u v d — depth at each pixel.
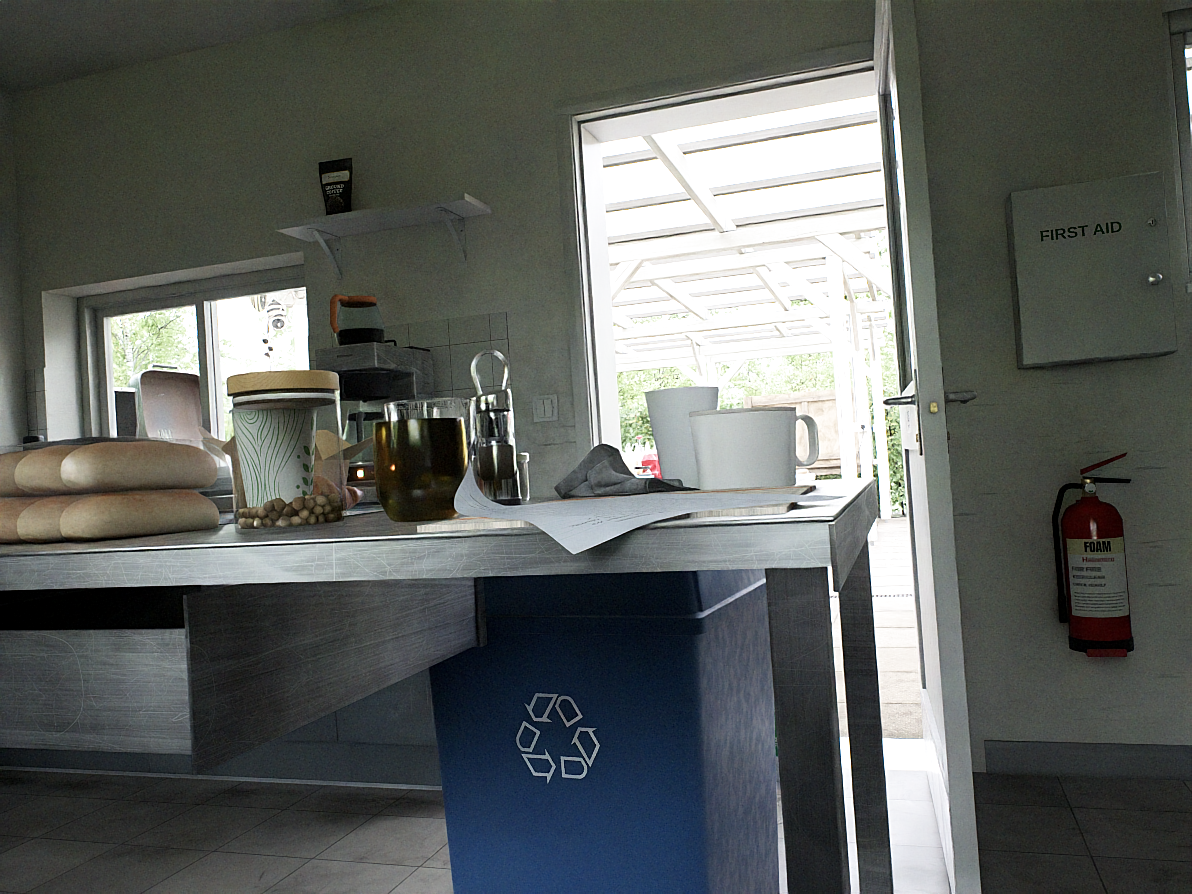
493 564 0.636
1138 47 2.605
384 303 3.325
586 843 1.514
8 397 3.744
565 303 3.118
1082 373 2.646
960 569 2.744
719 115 3.191
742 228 6.028
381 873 2.305
